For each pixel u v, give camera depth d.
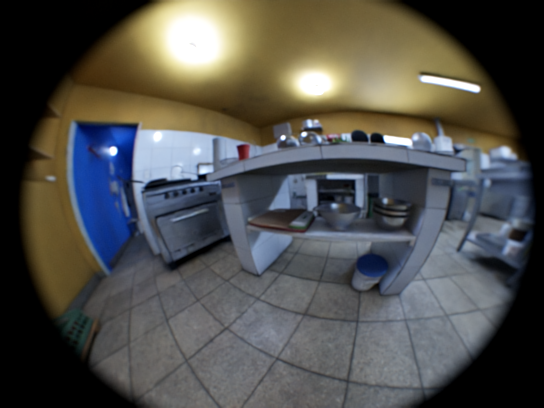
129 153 0.854
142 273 0.386
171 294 0.350
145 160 0.601
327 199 2.080
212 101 0.969
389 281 0.279
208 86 0.580
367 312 0.228
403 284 0.208
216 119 1.412
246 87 0.838
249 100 1.226
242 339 0.193
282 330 0.261
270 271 0.780
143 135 0.438
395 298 0.204
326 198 2.078
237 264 0.873
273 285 0.623
